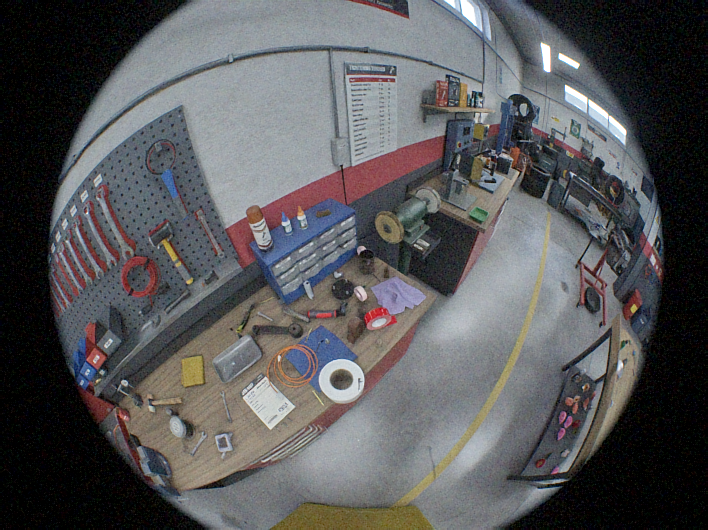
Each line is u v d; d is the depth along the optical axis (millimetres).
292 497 807
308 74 693
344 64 751
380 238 1810
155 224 544
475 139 2102
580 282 1804
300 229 967
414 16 725
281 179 917
